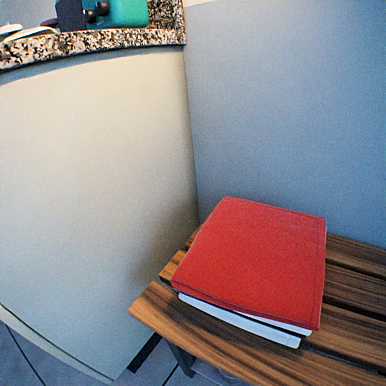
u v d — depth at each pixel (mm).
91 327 384
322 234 309
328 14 243
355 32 235
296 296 235
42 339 290
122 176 373
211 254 308
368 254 353
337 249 380
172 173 498
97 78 278
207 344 278
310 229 321
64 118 256
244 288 257
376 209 358
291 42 300
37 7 553
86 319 368
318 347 251
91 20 323
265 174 475
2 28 362
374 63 243
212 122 479
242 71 378
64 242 301
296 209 474
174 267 404
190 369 498
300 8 260
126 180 383
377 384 179
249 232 333
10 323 240
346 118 316
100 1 283
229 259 297
